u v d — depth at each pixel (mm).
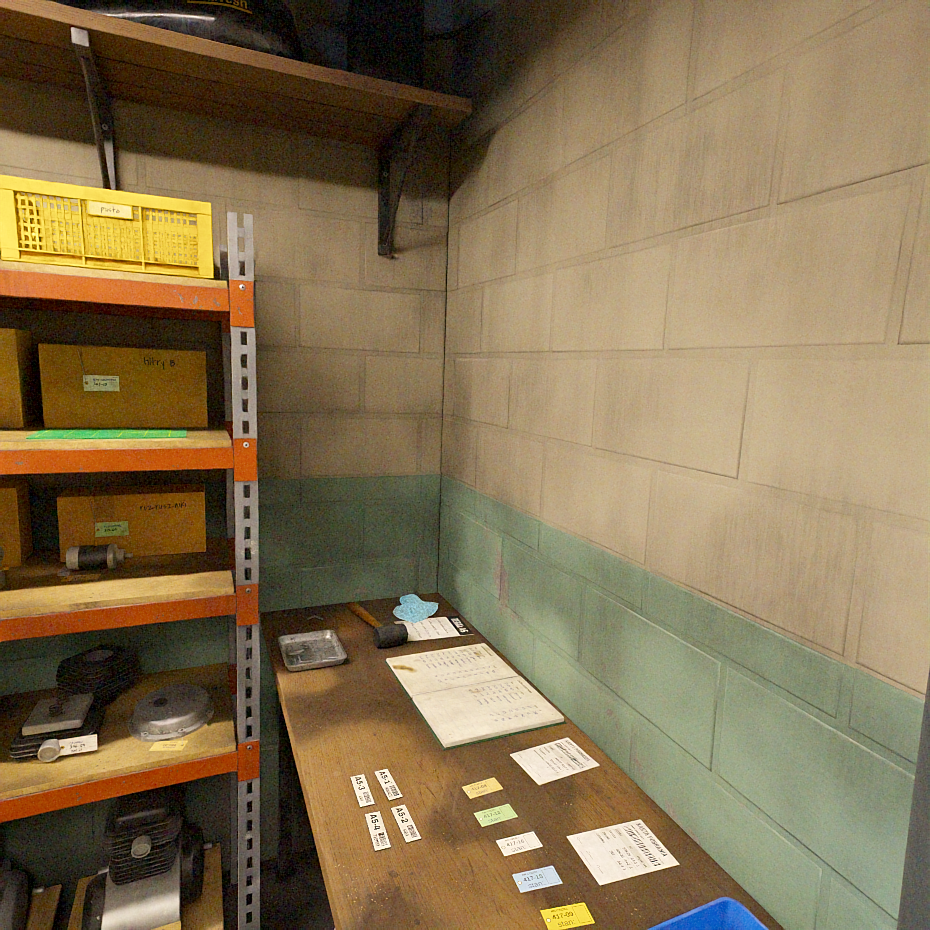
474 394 1937
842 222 843
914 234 764
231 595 1519
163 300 1370
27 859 1917
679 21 1109
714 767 1078
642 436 1216
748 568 994
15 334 1525
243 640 1550
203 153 1802
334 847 1070
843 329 844
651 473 1197
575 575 1449
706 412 1064
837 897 883
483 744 1367
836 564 861
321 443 2048
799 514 909
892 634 797
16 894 1678
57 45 1415
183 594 1482
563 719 1458
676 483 1134
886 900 821
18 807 1421
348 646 1811
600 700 1373
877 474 808
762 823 990
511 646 1756
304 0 1840
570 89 1418
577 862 1057
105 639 1899
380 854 1058
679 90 1110
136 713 1639
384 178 1966
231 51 1432
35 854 1923
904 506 780
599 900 986
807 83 887
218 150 1814
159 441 1413
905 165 771
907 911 84
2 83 1620
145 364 1633
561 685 1518
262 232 1888
